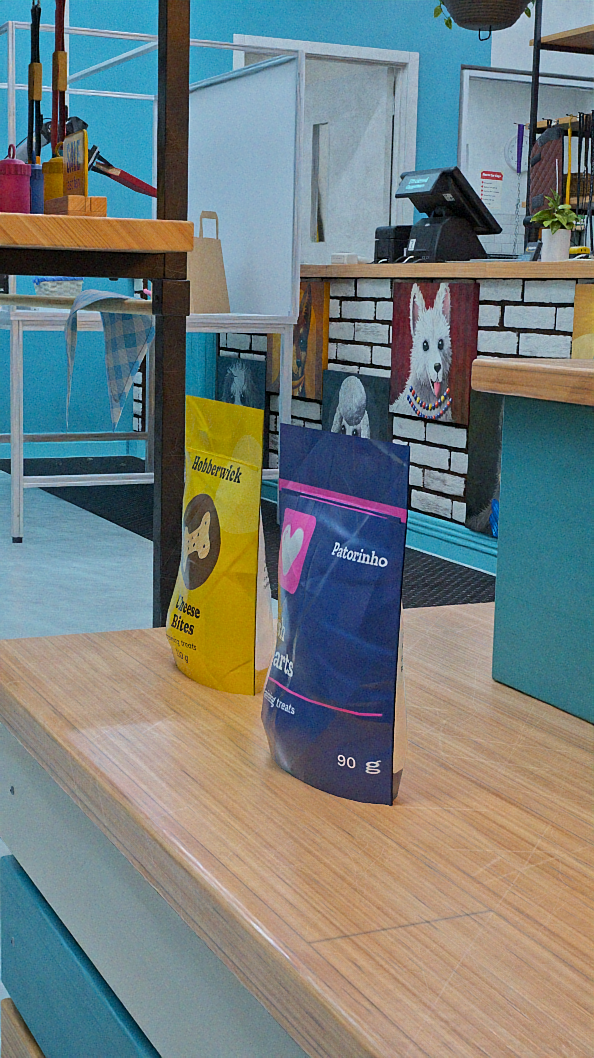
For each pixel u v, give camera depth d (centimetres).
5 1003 103.1
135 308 162.3
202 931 61.4
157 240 138.0
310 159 883.8
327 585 71.5
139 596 413.0
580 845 65.9
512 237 1237.7
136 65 736.4
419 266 486.0
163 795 71.1
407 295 496.3
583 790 73.3
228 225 575.2
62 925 91.1
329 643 70.8
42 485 494.1
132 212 746.7
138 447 752.9
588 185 687.9
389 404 510.8
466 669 96.5
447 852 64.7
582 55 843.0
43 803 91.0
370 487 70.4
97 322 493.7
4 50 708.6
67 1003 88.0
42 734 82.8
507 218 1232.9
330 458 73.4
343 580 70.6
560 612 86.8
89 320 491.4
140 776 73.8
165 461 150.8
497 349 452.8
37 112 208.0
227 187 574.5
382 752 70.3
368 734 70.1
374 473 70.0
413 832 67.0
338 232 860.9
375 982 52.3
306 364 568.8
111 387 181.9
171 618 93.7
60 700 87.0
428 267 480.8
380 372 520.9
